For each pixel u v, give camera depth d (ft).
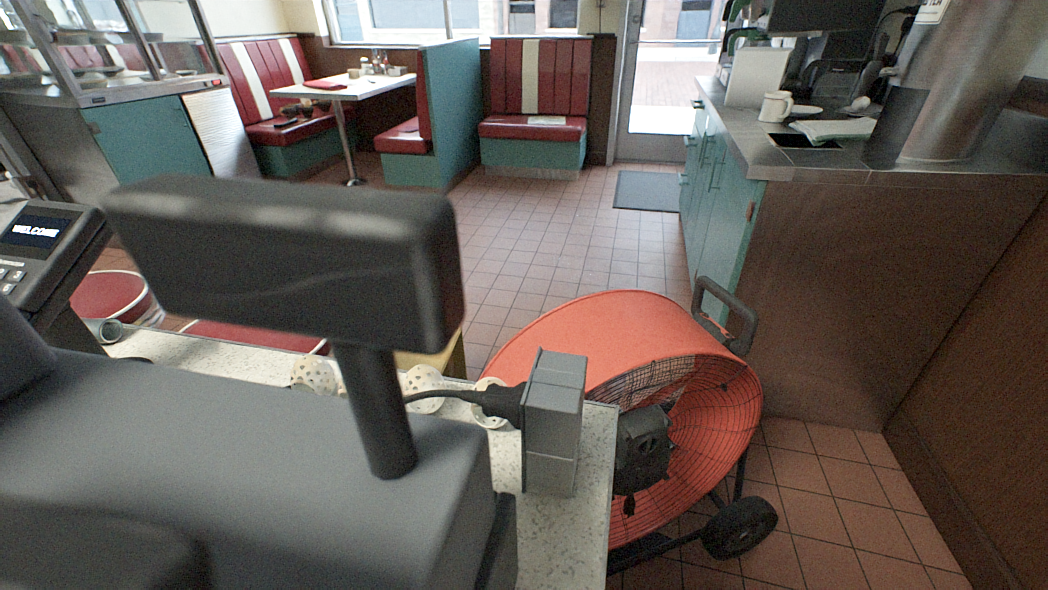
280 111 12.432
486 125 11.980
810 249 4.171
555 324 3.006
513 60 12.231
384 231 0.402
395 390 0.582
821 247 4.138
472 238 9.501
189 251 0.472
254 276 0.469
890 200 3.803
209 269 0.480
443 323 0.461
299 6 13.283
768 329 4.717
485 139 12.337
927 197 3.733
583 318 2.969
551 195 11.567
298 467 0.674
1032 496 3.451
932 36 3.504
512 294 7.649
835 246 4.104
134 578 0.280
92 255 1.503
